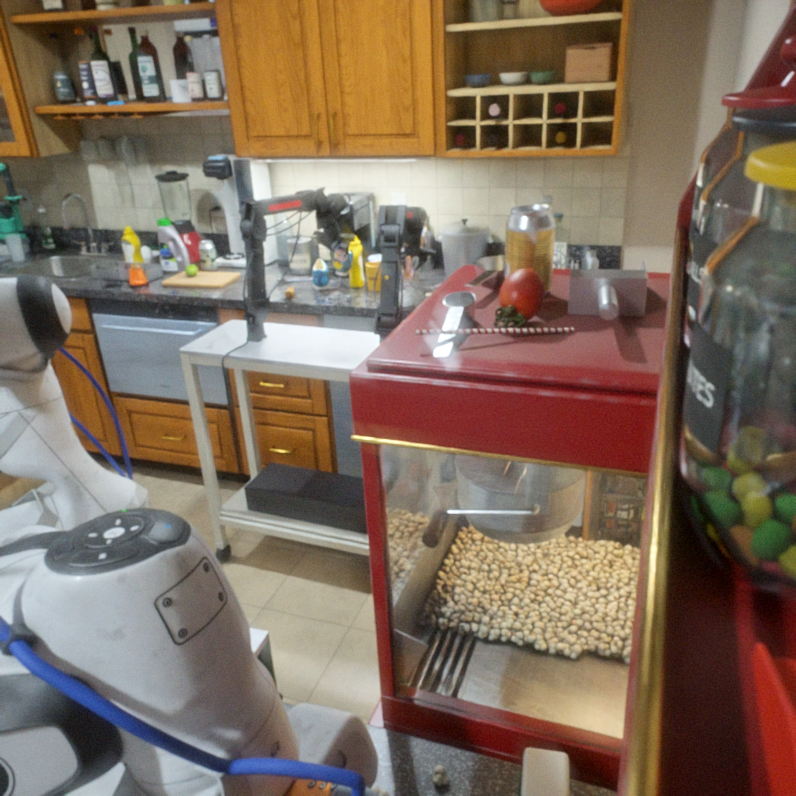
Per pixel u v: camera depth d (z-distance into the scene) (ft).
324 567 9.086
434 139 8.631
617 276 3.111
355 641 7.910
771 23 4.714
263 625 8.209
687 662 0.706
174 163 11.081
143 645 1.203
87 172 11.676
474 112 9.322
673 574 0.823
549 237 3.270
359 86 8.647
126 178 11.477
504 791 2.940
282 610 8.415
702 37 8.229
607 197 9.201
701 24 8.185
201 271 10.575
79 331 10.546
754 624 0.748
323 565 9.123
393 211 7.530
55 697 1.186
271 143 9.304
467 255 9.360
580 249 9.533
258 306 8.067
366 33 8.379
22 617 1.217
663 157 8.839
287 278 9.730
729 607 0.772
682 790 0.588
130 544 1.227
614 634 3.765
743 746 0.622
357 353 7.722
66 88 10.613
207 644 1.259
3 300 3.082
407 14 8.151
